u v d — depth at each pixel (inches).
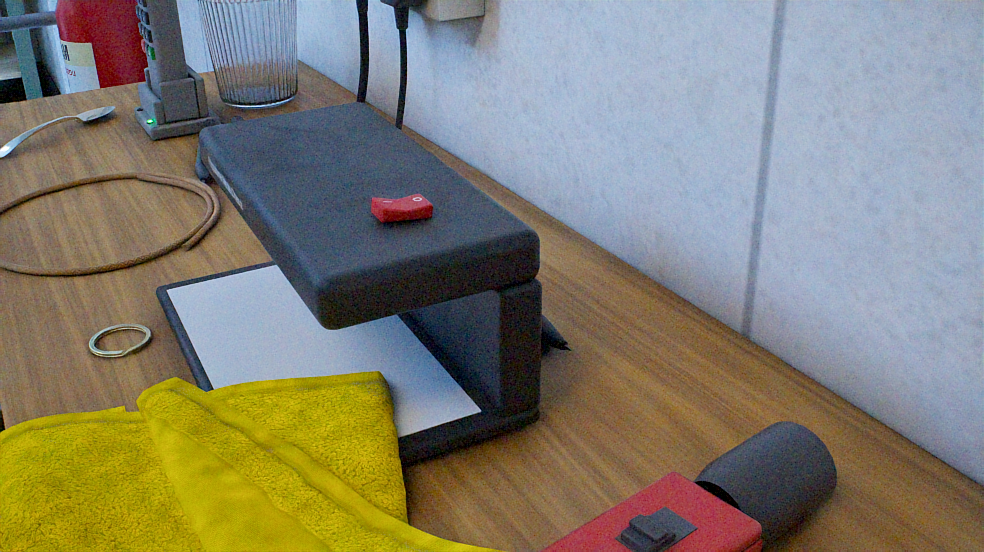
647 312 20.93
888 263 16.37
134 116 34.64
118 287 22.55
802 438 14.47
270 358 18.45
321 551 13.66
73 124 34.00
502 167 27.81
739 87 18.55
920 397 16.43
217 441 15.37
